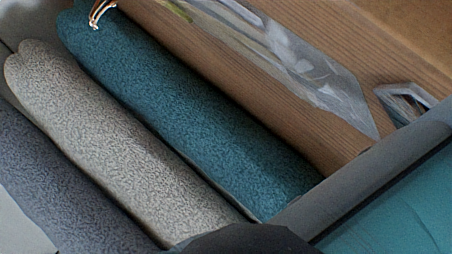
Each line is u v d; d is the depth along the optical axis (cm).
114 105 63.8
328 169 55.5
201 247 8.7
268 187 56.1
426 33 28.1
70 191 61.2
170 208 58.1
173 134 61.4
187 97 61.1
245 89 55.2
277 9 35.5
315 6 31.5
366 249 8.7
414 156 9.6
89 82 65.1
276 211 56.1
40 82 64.4
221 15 41.1
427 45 28.0
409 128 10.2
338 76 36.5
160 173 59.3
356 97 37.0
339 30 31.6
